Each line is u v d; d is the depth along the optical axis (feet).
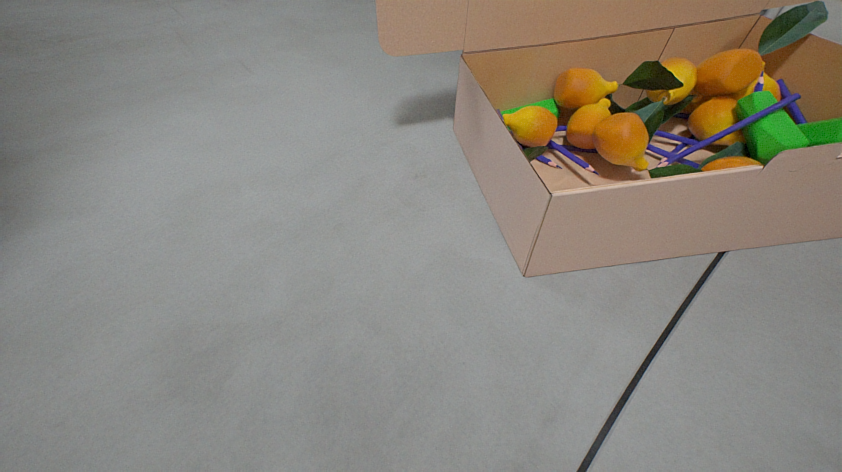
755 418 0.918
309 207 1.372
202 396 0.933
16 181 1.453
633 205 1.005
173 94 1.901
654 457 0.857
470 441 0.863
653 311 1.090
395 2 1.319
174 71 2.059
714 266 1.212
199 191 1.427
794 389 0.965
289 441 0.865
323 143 1.647
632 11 1.513
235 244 1.252
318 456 0.845
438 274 1.167
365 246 1.245
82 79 1.964
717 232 1.155
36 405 0.937
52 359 1.007
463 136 1.569
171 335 1.039
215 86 1.967
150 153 1.580
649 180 0.959
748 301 1.120
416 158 1.576
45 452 0.874
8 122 1.698
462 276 1.163
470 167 1.535
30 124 1.694
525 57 1.540
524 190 1.068
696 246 1.190
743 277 1.174
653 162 1.539
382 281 1.149
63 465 0.857
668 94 1.468
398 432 0.873
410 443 0.859
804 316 1.094
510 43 1.496
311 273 1.170
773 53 1.600
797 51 1.532
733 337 1.046
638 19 1.539
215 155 1.578
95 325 1.064
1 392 0.960
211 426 0.890
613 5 1.483
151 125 1.716
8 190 1.421
